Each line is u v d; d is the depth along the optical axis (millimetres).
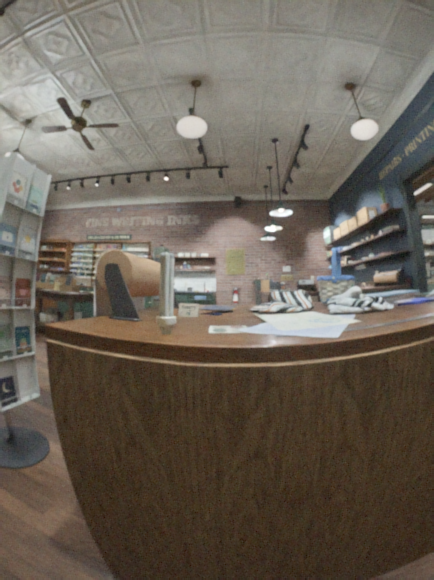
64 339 368
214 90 2673
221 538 232
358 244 3819
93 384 335
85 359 347
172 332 454
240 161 4463
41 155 3694
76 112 2781
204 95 2759
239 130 3493
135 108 2900
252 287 5585
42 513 308
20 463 518
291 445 294
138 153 4040
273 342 370
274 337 409
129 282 622
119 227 6141
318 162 4400
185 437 308
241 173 4949
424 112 2094
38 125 2858
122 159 4211
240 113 3110
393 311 554
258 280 4823
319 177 5058
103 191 5618
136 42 1880
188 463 293
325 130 3407
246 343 371
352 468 268
